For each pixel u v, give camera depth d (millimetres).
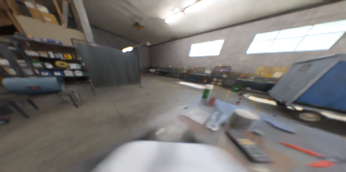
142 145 73
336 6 2434
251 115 339
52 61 2534
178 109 520
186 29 5033
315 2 2577
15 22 1918
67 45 2606
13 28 2082
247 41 3911
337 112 1359
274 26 3275
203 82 5422
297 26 2953
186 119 422
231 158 246
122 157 59
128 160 56
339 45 2554
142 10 3823
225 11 3319
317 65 1503
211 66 5368
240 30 3971
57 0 3772
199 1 3004
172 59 7582
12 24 1934
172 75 8185
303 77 1666
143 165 52
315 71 1476
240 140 293
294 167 236
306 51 2956
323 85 1395
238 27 3990
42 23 2171
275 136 354
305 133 391
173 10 3594
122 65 2503
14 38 1896
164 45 7790
